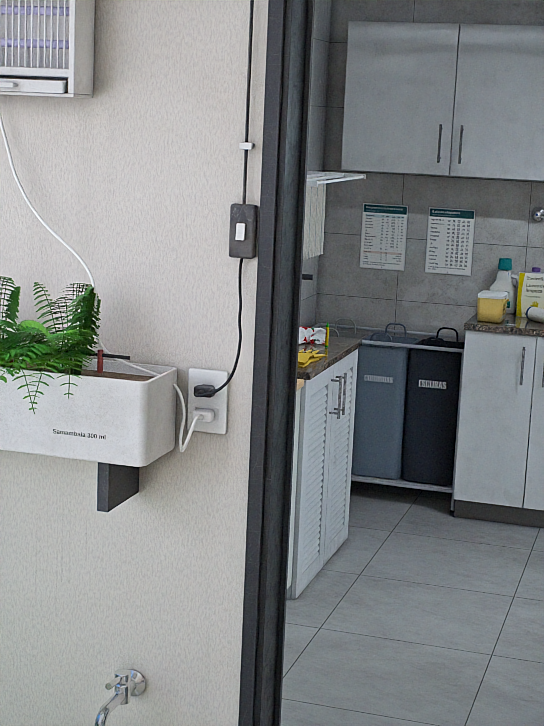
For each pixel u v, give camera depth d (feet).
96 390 8.063
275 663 8.957
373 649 14.903
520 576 17.505
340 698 13.618
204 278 8.337
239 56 8.040
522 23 20.014
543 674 14.430
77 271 8.584
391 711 13.372
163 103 8.229
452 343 20.939
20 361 8.028
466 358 19.313
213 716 8.821
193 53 8.121
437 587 16.959
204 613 8.717
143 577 8.805
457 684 14.079
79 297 8.098
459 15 20.265
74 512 8.877
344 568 17.514
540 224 20.418
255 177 8.134
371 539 18.759
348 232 21.319
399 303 21.264
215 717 8.817
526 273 19.943
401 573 17.419
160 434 8.265
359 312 21.481
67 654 9.071
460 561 17.993
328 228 21.405
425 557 18.094
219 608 8.679
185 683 8.842
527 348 19.031
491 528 19.507
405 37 19.513
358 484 21.516
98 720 8.446
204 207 8.261
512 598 16.685
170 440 8.444
